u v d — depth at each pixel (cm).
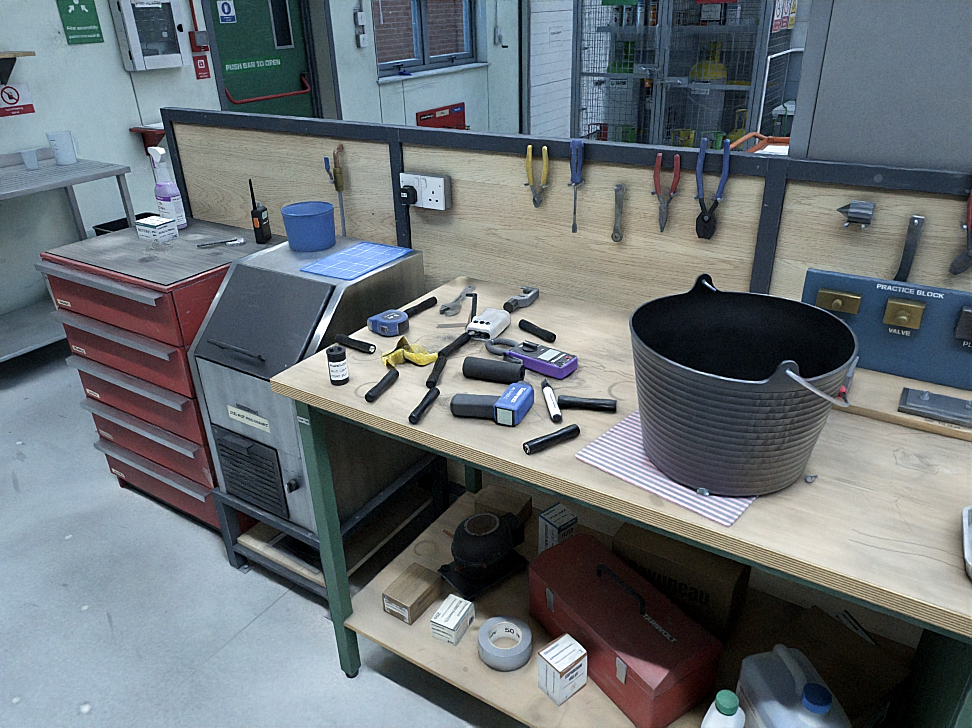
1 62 344.5
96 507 257.5
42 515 254.3
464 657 168.2
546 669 155.2
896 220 141.0
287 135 221.8
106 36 387.2
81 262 215.0
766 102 553.3
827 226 148.2
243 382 183.7
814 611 159.6
